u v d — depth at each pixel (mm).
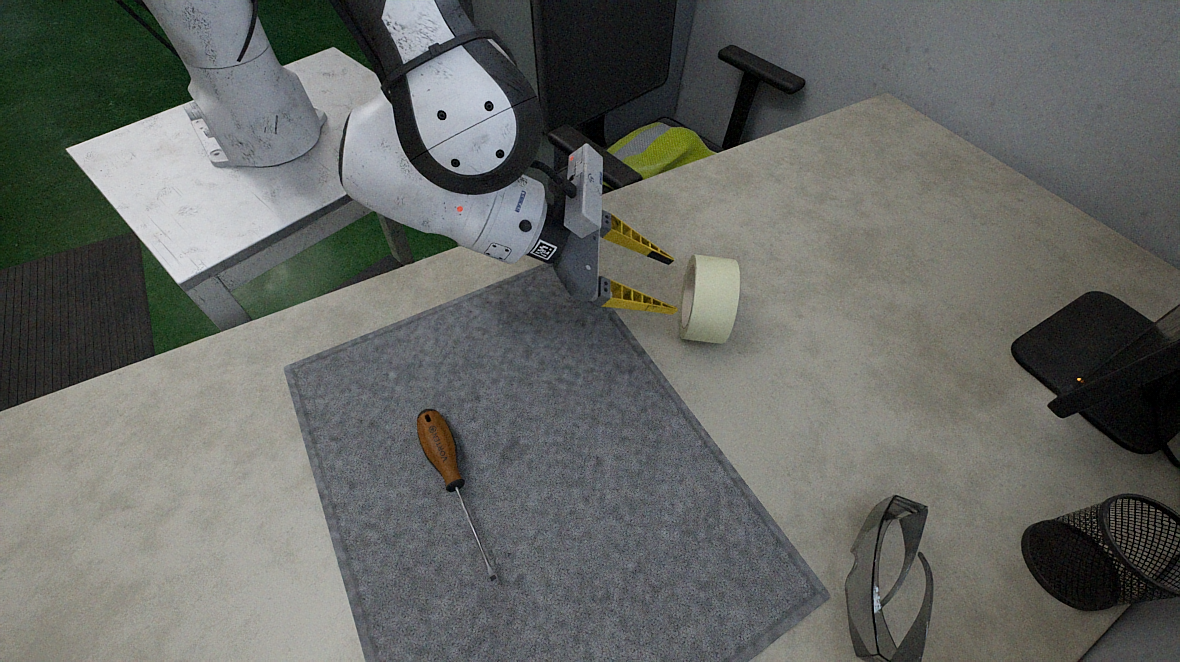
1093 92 782
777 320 672
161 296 1593
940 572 497
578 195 450
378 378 597
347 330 640
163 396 579
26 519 497
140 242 1723
